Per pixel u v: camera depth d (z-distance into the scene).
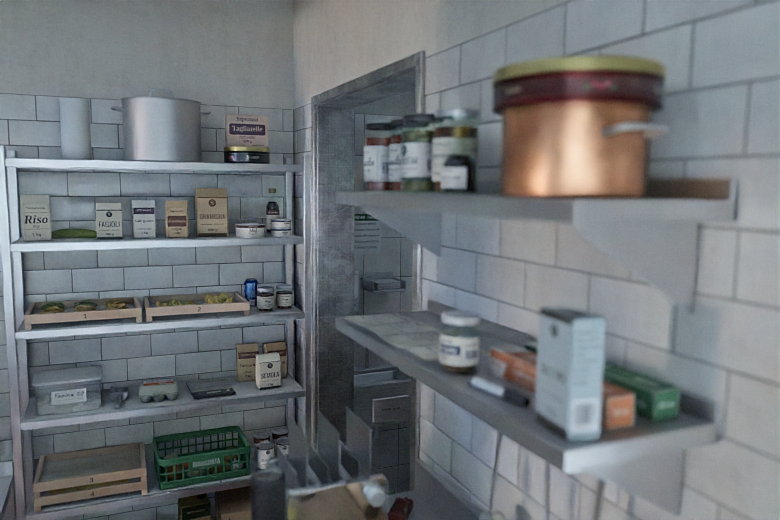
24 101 2.582
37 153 2.620
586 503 1.223
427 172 1.363
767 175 0.864
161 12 2.740
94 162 2.393
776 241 0.855
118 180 2.748
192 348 2.947
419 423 1.884
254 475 1.383
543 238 1.314
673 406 0.953
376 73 2.039
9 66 2.549
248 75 2.908
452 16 1.618
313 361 2.801
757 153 0.876
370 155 1.569
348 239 2.782
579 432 0.868
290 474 1.484
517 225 1.396
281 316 2.737
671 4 0.998
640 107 0.903
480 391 1.078
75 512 2.504
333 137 2.706
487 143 1.493
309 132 2.786
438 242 1.703
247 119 2.691
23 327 2.429
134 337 2.844
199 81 2.830
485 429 1.548
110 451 2.805
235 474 2.770
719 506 0.954
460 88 1.596
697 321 0.976
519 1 1.358
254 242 2.657
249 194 2.969
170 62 2.775
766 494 0.882
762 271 0.876
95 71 2.668
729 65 0.910
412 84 2.068
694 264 0.965
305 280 2.760
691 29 0.967
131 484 2.589
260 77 2.929
